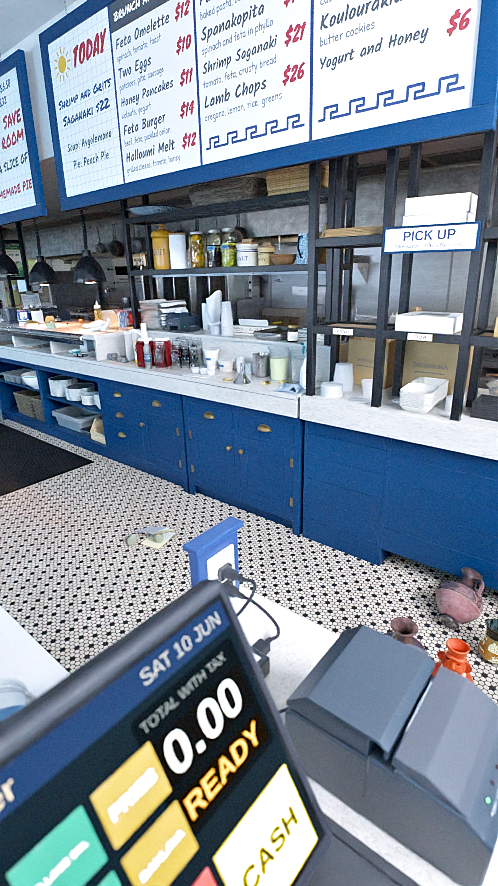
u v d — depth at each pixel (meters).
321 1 1.633
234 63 1.926
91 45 2.419
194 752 0.318
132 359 3.675
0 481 3.700
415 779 0.462
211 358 3.188
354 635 0.628
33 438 4.680
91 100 2.540
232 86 1.964
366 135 1.668
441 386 2.188
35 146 3.019
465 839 0.438
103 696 0.288
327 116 1.747
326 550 2.695
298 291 5.416
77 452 4.292
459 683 0.555
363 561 2.583
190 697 0.329
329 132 1.761
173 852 0.288
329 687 0.548
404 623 1.753
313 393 2.489
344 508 2.573
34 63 2.884
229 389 2.811
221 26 1.912
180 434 3.299
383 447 2.309
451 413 2.028
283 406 2.583
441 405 2.263
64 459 4.120
